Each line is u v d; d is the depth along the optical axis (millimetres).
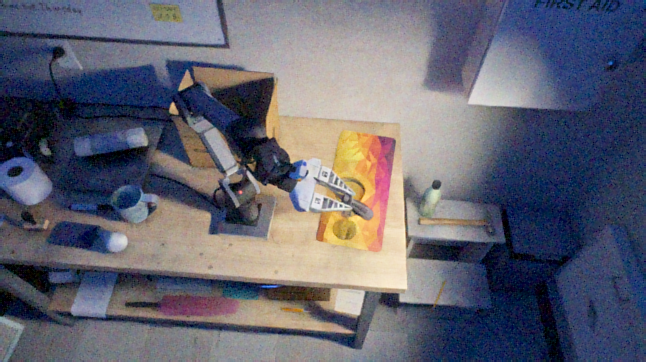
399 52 1309
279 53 1344
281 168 836
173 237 1271
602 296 1534
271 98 1262
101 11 1254
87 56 1410
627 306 1399
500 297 2121
